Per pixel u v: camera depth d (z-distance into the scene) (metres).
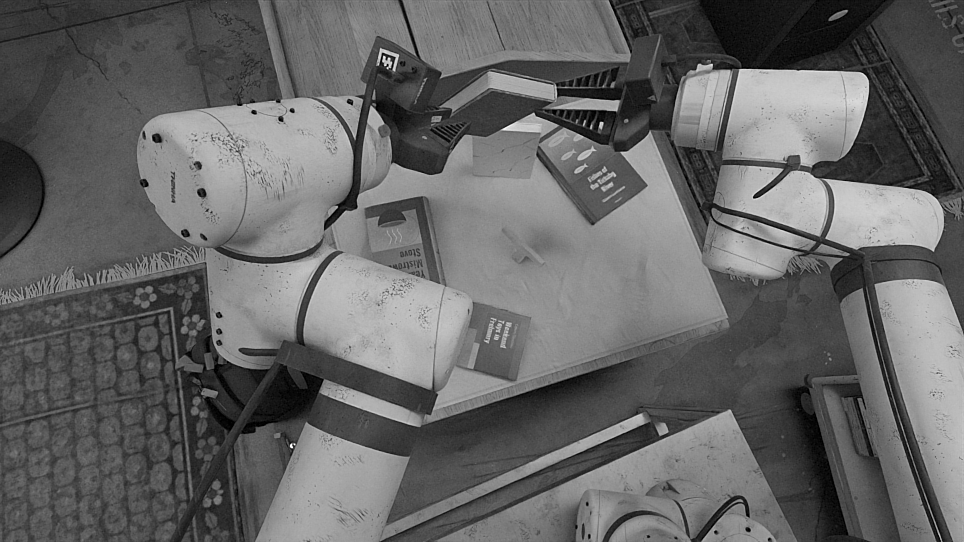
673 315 1.102
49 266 1.947
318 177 0.419
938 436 0.480
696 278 1.122
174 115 0.351
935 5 2.264
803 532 1.770
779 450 1.831
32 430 1.809
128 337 1.887
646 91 0.609
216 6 2.218
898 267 0.564
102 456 1.792
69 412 1.824
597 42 1.199
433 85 0.509
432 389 0.452
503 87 0.674
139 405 1.833
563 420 1.843
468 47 1.044
